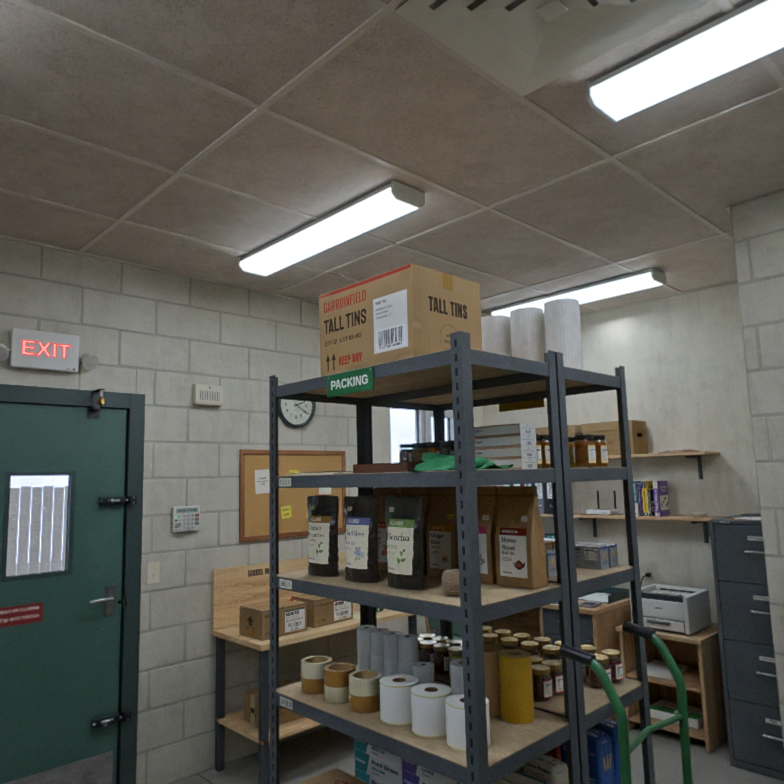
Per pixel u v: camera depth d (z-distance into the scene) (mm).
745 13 1685
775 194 2867
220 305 3965
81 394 3326
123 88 2001
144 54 1839
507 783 1856
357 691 1942
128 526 3416
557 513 1885
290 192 2757
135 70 1915
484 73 1962
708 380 4305
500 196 2846
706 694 3684
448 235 3296
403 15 1698
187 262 3600
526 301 4536
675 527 4393
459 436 1644
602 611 4086
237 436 3945
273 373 4180
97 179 2594
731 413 4186
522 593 1754
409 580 1858
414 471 1843
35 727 3031
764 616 3410
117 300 3524
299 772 3529
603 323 4890
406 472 1777
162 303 3704
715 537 3614
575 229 3256
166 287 3731
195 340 3824
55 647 3128
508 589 1821
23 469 3118
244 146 2368
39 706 3052
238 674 3773
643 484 4361
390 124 2243
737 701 3474
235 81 1982
